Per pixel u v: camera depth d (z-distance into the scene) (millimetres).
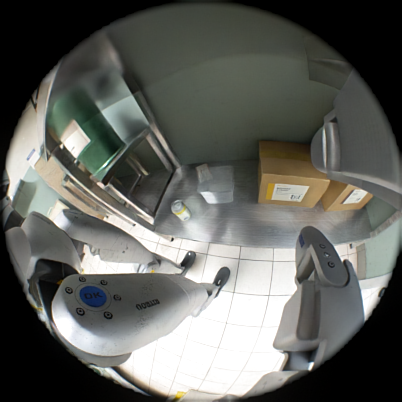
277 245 404
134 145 542
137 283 103
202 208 615
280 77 262
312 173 307
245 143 654
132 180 1048
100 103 200
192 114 558
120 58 57
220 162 775
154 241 847
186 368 218
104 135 402
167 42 68
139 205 628
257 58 218
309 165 328
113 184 464
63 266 58
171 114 571
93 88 90
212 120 572
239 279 549
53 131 78
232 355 264
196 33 56
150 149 843
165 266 447
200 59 243
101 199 344
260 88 350
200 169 732
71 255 83
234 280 554
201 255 692
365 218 228
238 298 489
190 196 686
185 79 379
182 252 737
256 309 421
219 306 489
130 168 1107
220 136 654
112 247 225
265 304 421
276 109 415
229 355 268
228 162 752
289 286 428
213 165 778
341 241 277
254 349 258
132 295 80
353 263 268
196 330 422
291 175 333
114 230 241
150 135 659
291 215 445
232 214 545
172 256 740
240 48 148
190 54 165
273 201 485
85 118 206
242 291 505
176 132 681
